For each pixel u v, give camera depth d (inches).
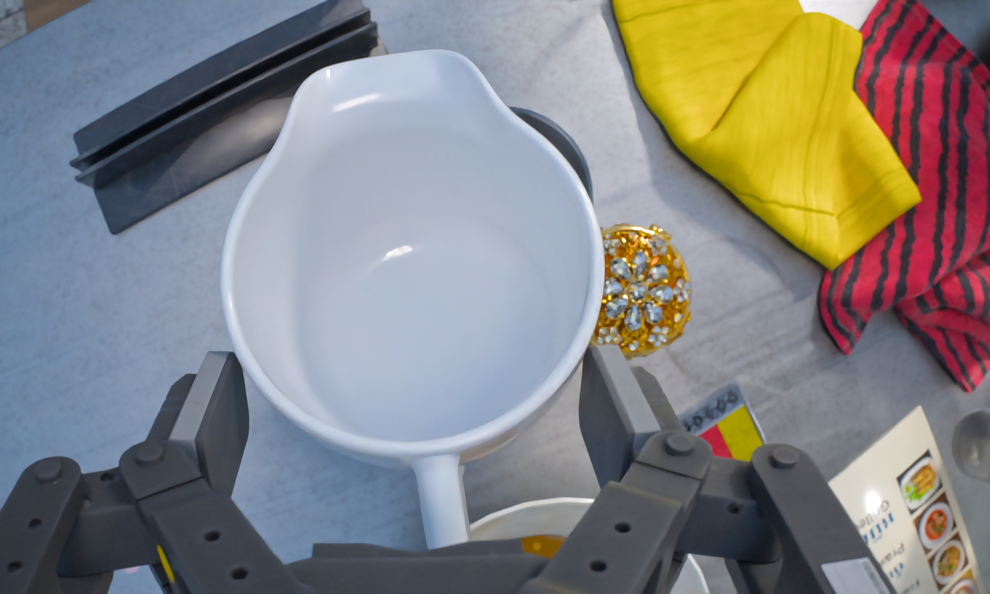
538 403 5.95
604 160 15.52
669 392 15.59
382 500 15.05
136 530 4.75
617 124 15.56
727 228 15.75
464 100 7.03
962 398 16.32
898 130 15.21
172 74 14.76
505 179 7.75
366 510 15.02
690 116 15.07
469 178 8.11
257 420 14.85
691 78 15.28
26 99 14.44
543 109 15.42
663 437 5.22
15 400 14.37
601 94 15.54
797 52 14.64
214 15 14.84
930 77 15.01
